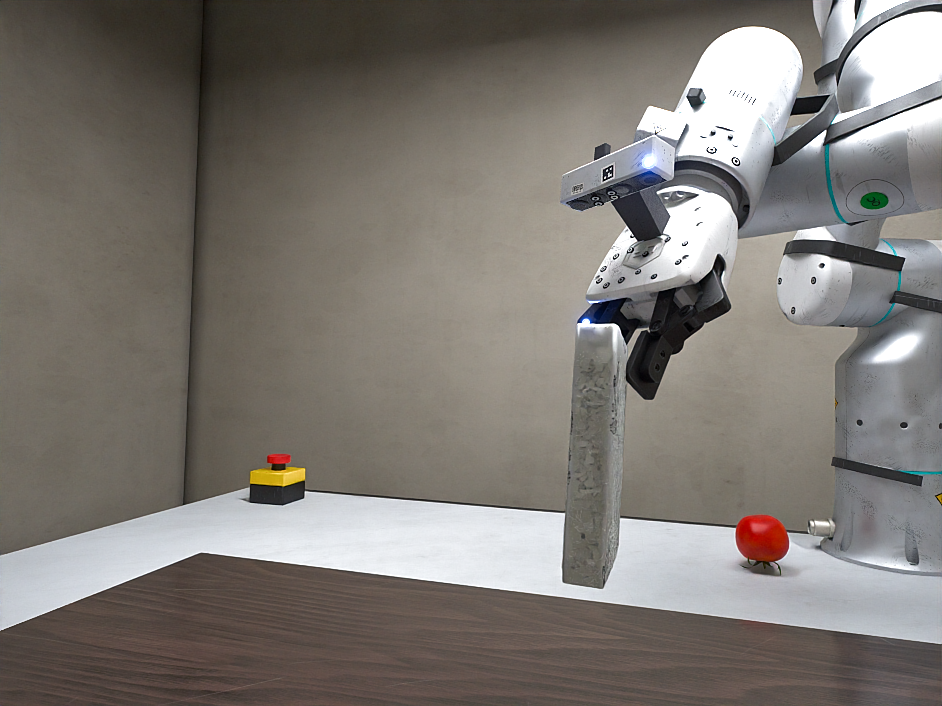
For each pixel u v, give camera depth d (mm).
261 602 588
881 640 533
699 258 425
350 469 1584
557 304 1445
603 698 426
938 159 475
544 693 431
